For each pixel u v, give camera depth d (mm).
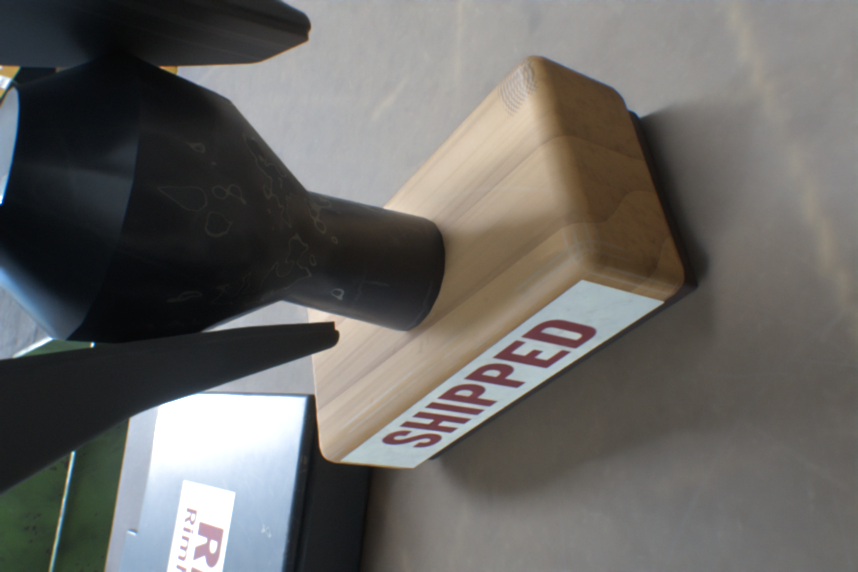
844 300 106
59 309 102
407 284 127
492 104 128
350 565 175
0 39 108
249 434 190
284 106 256
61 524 1365
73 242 98
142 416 304
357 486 178
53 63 115
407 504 169
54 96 101
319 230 120
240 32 108
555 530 136
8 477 79
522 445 146
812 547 104
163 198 99
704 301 122
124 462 309
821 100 114
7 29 105
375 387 140
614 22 148
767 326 113
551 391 142
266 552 173
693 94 131
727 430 115
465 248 127
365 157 210
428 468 165
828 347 106
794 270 112
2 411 79
